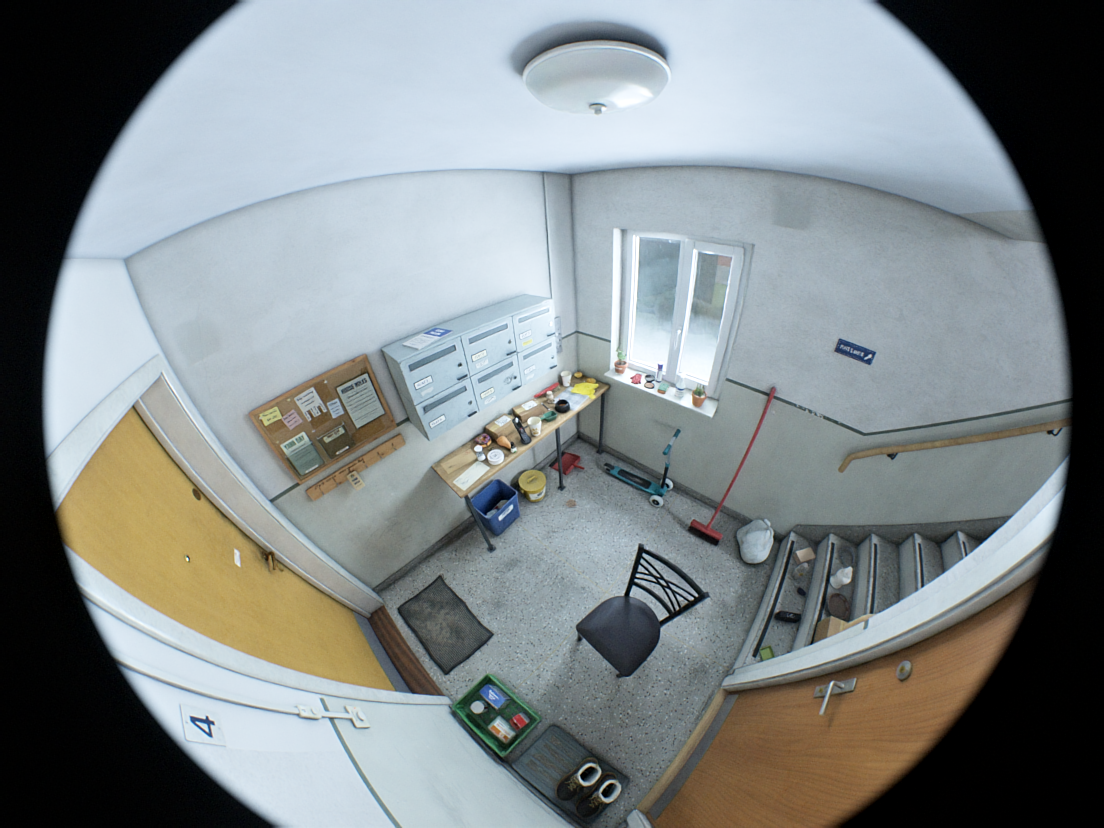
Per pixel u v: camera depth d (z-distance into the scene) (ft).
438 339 4.204
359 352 3.955
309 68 0.575
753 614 4.765
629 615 4.120
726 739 2.332
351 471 4.395
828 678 1.650
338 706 1.526
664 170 4.289
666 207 4.679
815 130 1.346
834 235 2.982
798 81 0.798
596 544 6.827
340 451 4.066
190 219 1.374
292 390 3.264
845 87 0.649
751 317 4.644
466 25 0.643
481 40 0.778
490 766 2.477
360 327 3.829
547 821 1.675
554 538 7.043
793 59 0.627
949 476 2.581
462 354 4.545
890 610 1.370
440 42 0.730
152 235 1.074
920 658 0.774
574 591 5.852
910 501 3.308
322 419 3.769
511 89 1.383
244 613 1.746
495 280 5.383
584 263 6.632
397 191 3.361
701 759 2.338
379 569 5.532
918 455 3.043
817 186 2.785
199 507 1.995
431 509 6.240
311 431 3.672
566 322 7.466
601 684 4.120
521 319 5.218
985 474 1.959
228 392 2.556
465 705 3.741
